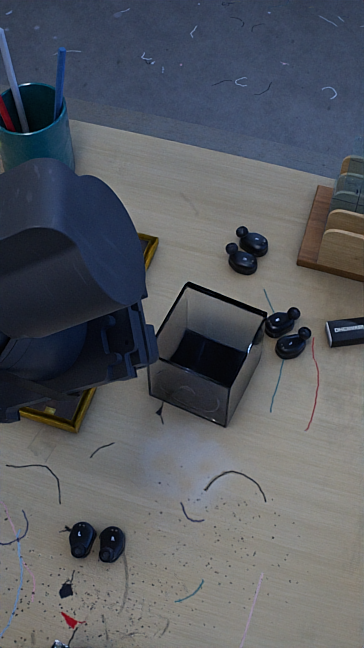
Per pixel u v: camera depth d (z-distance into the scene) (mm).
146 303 803
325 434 730
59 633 638
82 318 343
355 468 713
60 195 318
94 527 686
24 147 807
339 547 676
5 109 771
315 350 775
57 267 322
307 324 790
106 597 654
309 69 2289
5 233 311
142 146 911
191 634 639
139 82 2257
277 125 2169
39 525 686
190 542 679
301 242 841
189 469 714
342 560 670
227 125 2168
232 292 809
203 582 661
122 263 347
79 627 641
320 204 852
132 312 441
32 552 674
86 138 918
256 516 691
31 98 847
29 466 714
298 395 751
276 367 766
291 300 804
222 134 2150
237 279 817
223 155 904
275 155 2112
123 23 2397
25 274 327
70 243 316
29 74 2280
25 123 855
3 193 323
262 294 808
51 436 730
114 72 2280
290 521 688
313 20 2408
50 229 308
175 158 901
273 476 710
